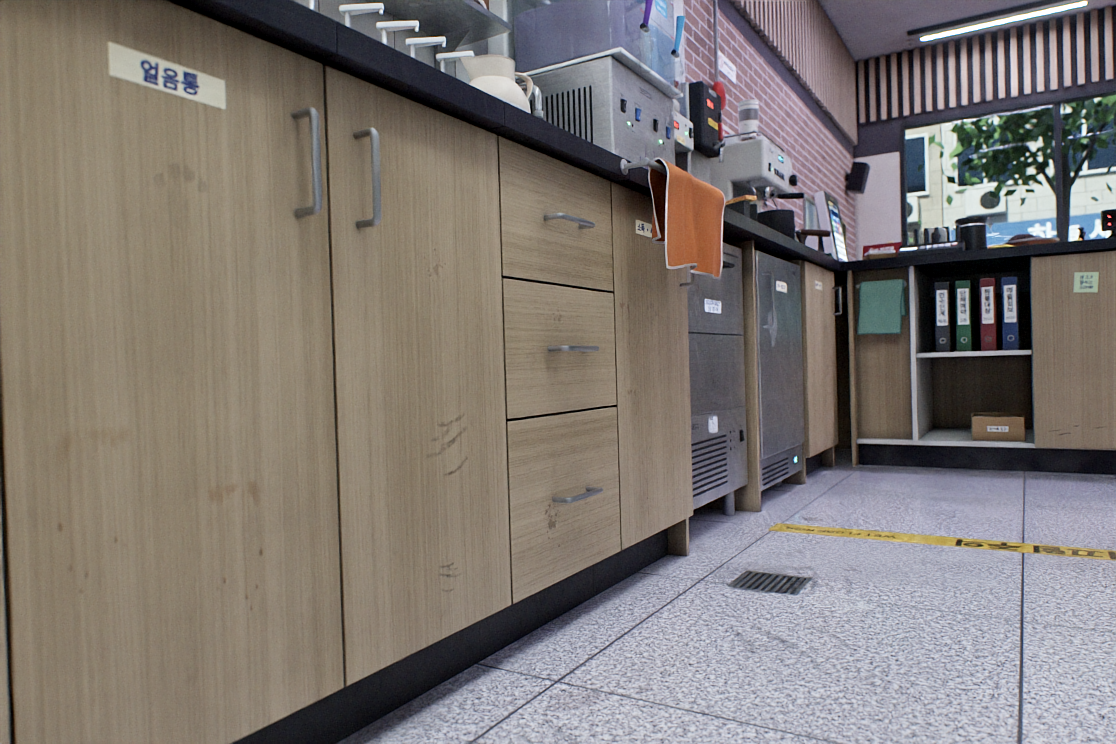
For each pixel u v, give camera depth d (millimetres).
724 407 2262
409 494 1036
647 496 1681
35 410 647
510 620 1349
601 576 1637
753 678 1174
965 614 1433
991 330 3180
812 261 3008
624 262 1606
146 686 724
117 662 701
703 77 3942
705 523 2298
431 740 1009
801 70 5546
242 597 814
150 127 737
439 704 1116
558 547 1360
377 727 1050
